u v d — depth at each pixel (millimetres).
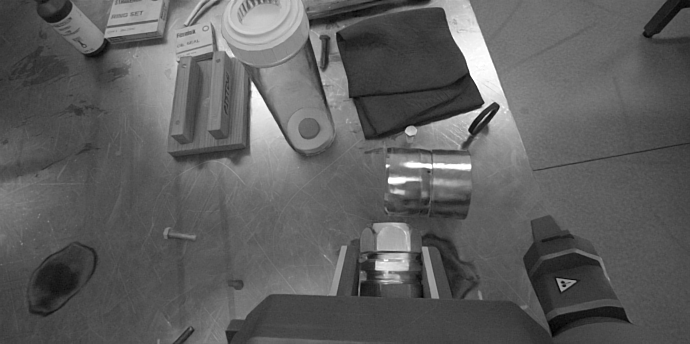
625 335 234
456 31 599
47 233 556
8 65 703
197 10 679
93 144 608
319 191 526
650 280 1214
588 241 305
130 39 680
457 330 122
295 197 527
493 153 514
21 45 720
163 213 544
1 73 698
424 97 547
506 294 445
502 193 491
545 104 1499
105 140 607
